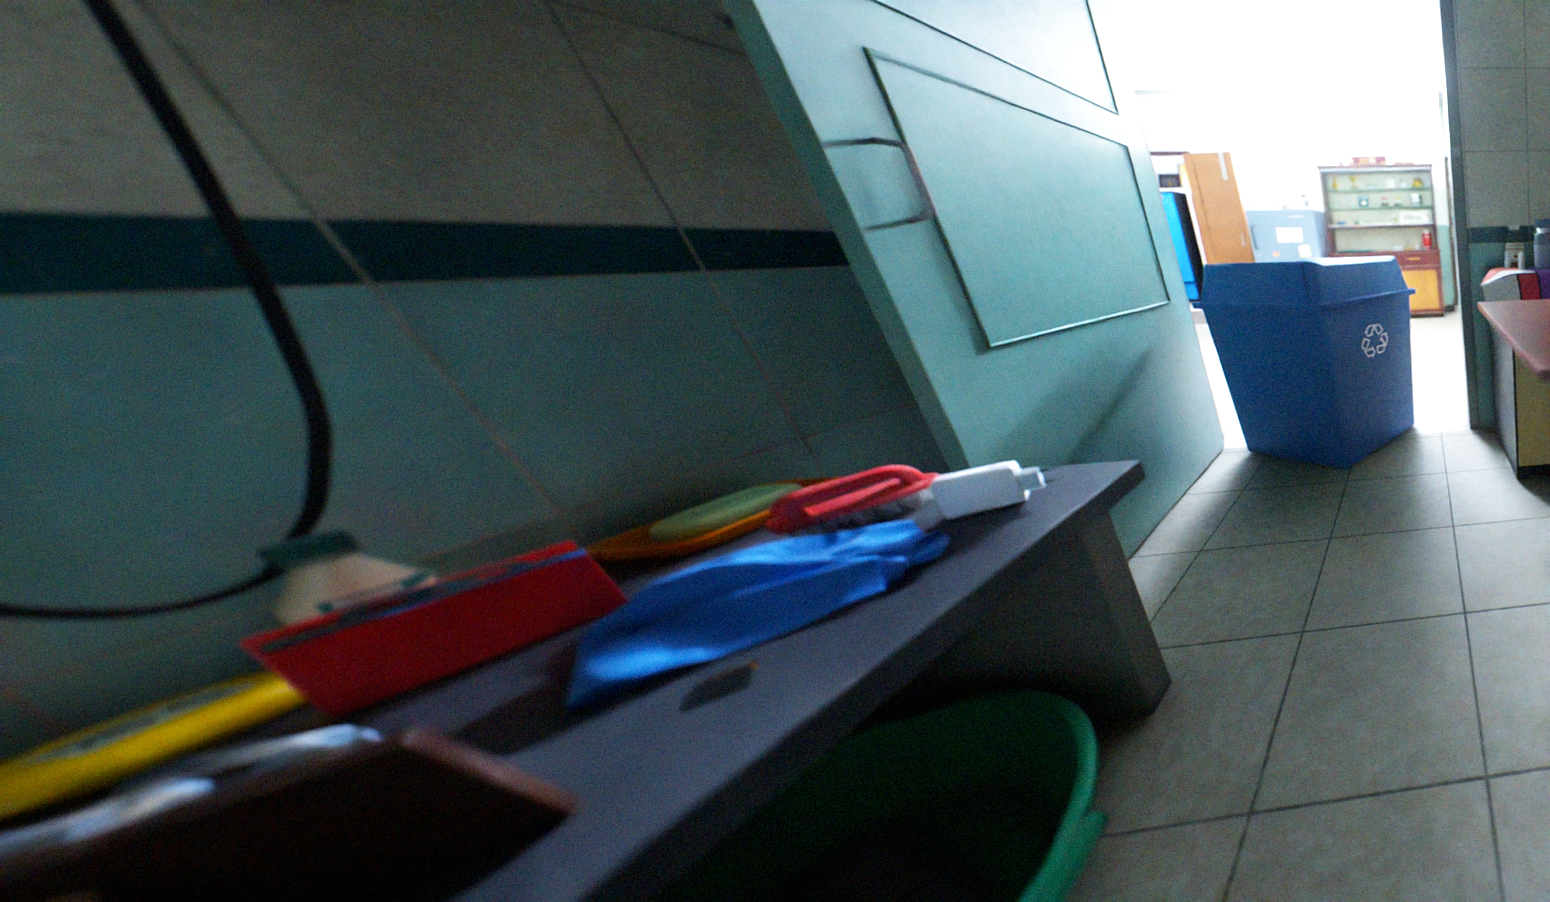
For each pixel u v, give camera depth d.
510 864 0.237
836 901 0.515
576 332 0.506
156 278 0.340
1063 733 0.611
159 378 0.338
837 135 0.625
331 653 0.318
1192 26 3.023
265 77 0.378
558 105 0.508
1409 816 0.604
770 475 0.642
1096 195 1.158
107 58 0.332
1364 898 0.530
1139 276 1.309
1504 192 1.586
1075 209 1.076
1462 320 1.716
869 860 0.550
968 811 0.614
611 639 0.355
